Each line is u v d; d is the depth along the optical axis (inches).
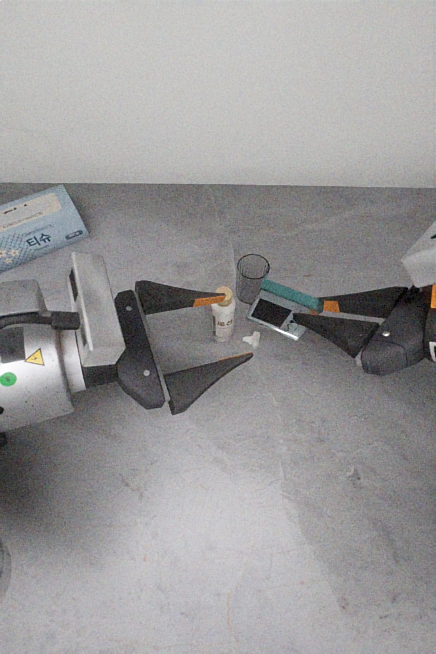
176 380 11.37
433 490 19.04
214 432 20.86
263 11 23.88
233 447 20.37
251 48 25.89
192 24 24.63
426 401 21.89
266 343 24.27
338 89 28.42
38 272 27.96
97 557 17.37
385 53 26.03
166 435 20.76
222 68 27.18
